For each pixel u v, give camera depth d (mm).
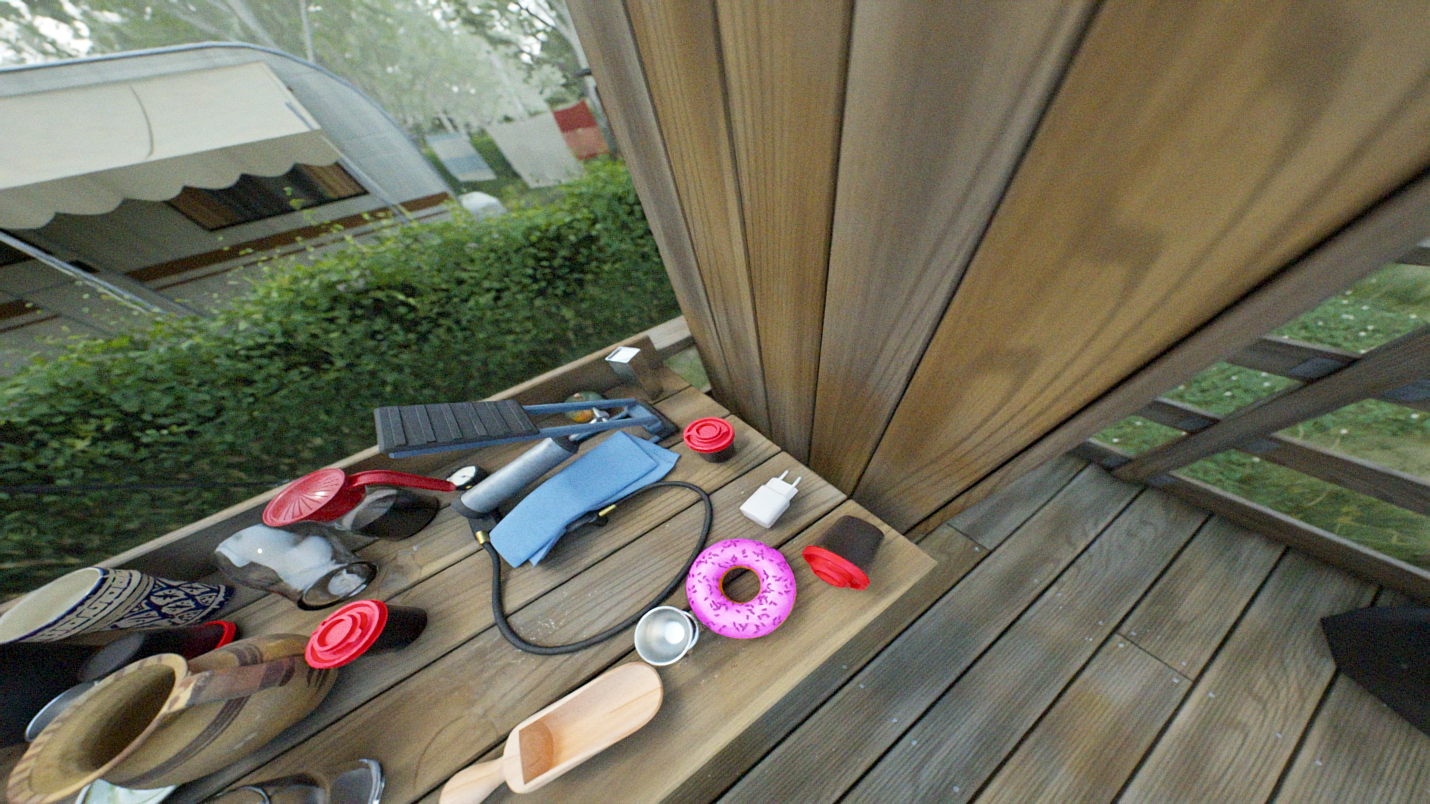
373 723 313
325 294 1816
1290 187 111
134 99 2287
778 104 217
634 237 2486
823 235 262
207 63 2482
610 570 381
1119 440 1668
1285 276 126
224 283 3234
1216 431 854
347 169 3159
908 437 362
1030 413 237
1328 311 2045
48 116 2121
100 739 258
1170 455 967
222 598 419
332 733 312
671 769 264
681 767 264
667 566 375
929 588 985
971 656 865
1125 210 141
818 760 777
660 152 338
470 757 286
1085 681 804
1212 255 133
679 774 261
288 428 2167
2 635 320
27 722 324
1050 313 186
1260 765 683
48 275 2706
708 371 728
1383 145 97
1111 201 142
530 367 2965
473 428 345
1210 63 107
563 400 575
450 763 285
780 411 581
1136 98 121
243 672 275
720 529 397
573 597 366
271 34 15993
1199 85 111
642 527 413
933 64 153
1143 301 156
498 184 7789
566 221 2274
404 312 2210
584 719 288
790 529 384
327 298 1873
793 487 391
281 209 3097
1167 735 728
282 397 1947
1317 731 703
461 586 394
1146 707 761
